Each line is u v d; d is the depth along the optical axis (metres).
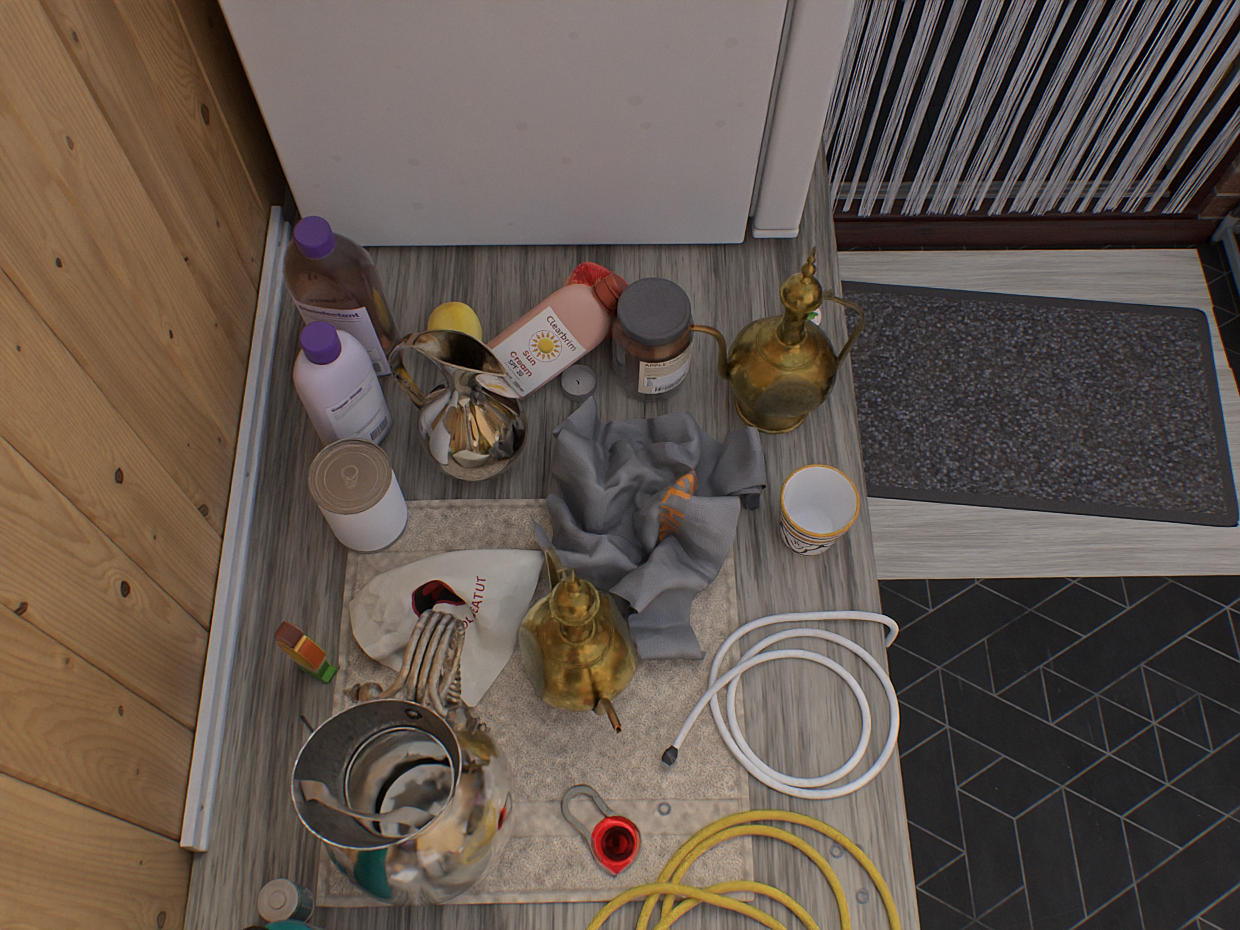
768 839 1.074
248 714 1.120
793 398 1.176
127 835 0.920
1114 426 2.283
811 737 1.116
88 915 0.849
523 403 1.274
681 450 1.192
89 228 0.865
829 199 1.403
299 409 1.267
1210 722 2.037
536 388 1.247
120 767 0.907
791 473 1.142
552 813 1.078
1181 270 2.458
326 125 1.159
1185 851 1.941
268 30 1.045
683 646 1.117
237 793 1.087
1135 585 2.148
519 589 1.125
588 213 1.294
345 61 1.081
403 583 1.107
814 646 1.156
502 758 0.992
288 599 1.171
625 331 1.174
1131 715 2.041
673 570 1.114
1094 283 2.441
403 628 1.110
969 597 2.135
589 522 1.170
